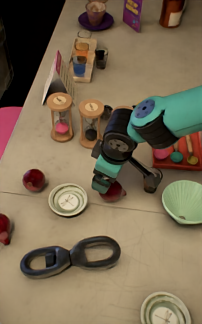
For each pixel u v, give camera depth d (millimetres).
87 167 997
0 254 827
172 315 742
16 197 928
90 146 1034
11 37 2013
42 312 748
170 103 605
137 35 1436
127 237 860
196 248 846
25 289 778
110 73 1277
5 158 1013
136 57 1341
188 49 1377
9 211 901
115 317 745
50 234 861
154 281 793
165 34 1442
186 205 887
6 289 777
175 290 782
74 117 1127
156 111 608
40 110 1145
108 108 1091
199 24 1490
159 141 636
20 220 885
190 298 773
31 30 1962
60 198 918
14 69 2170
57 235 860
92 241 790
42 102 1162
